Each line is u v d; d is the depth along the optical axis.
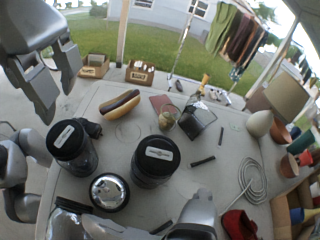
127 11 1.219
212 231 0.055
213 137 0.395
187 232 0.064
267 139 0.479
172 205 0.235
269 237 0.169
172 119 0.297
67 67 0.113
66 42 0.107
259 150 0.411
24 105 1.008
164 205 0.232
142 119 0.374
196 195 0.147
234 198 0.264
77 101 1.272
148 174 0.170
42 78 0.075
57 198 0.137
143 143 0.194
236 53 1.268
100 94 0.401
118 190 0.200
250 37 1.000
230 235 0.187
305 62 1.166
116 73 1.794
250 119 0.458
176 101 0.469
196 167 0.310
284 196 0.210
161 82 1.893
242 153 0.379
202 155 0.339
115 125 0.337
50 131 0.160
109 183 0.202
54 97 0.095
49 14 0.061
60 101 1.207
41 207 0.148
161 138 0.208
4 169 0.134
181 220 0.079
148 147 0.190
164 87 1.821
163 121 0.322
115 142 0.305
